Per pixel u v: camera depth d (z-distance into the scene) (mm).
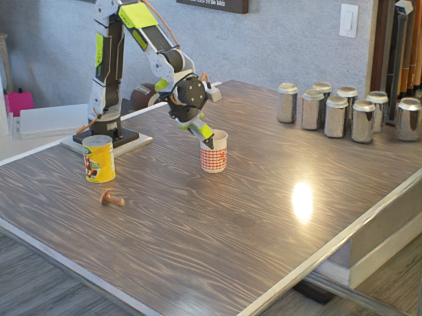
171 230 1354
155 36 1494
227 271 1210
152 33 1495
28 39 3867
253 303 1122
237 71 2675
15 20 3909
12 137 3176
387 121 1905
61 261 1281
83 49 3466
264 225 1368
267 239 1315
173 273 1206
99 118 1714
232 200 1476
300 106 2076
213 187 1540
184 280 1185
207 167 1606
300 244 1295
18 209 1450
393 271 2752
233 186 1543
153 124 1942
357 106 1748
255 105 2091
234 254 1264
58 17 3546
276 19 2437
